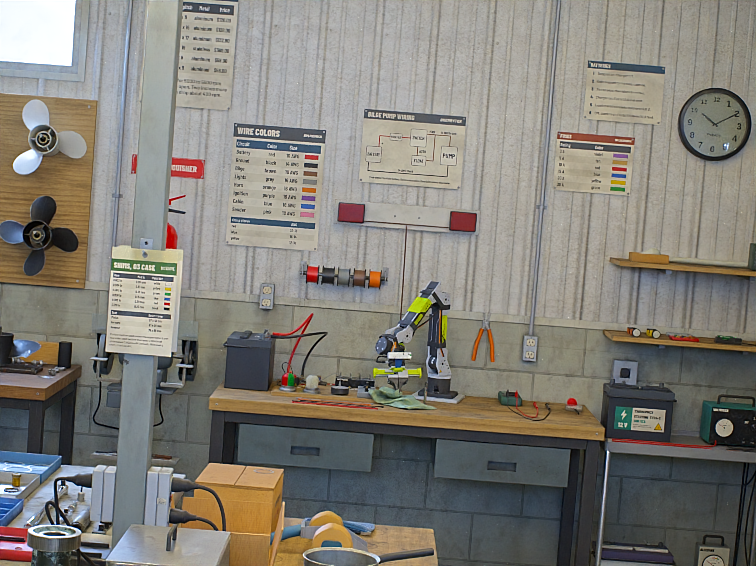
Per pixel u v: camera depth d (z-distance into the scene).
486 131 6.444
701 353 6.496
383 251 6.481
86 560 3.203
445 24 6.416
